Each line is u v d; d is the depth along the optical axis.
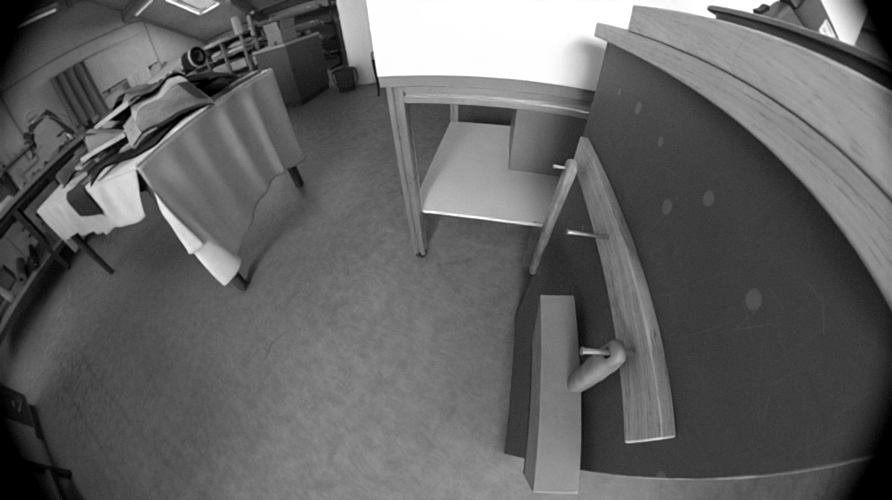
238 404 0.695
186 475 0.481
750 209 0.093
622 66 0.245
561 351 0.293
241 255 1.159
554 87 0.513
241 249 1.187
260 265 1.114
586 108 0.545
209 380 0.737
